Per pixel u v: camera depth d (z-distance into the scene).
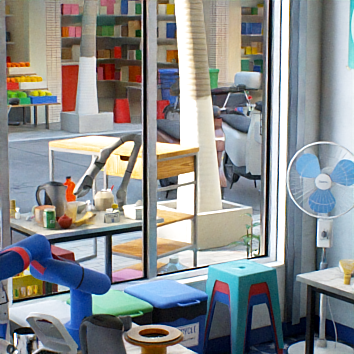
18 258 3.108
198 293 4.902
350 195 5.623
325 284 4.324
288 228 5.721
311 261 5.899
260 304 5.704
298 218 5.681
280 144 5.685
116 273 6.504
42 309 4.610
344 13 5.522
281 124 5.660
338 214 5.720
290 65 5.568
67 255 6.069
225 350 5.585
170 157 6.772
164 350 3.266
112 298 4.794
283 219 5.727
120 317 3.665
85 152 7.037
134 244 7.131
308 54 5.648
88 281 3.293
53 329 3.228
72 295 3.443
